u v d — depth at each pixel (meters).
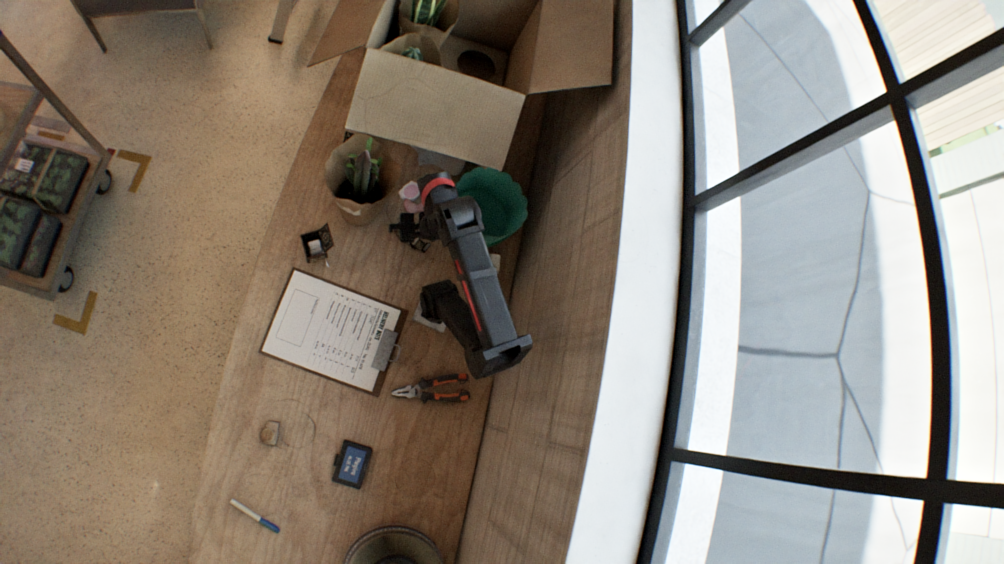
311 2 2.077
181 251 1.688
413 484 0.996
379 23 0.862
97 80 1.659
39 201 1.250
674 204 0.731
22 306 1.405
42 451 1.334
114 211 1.615
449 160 1.145
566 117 1.096
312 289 1.008
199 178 1.761
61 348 1.446
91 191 1.440
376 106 0.851
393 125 0.870
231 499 0.868
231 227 1.772
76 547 1.300
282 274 0.998
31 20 1.555
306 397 0.964
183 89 1.796
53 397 1.397
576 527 0.574
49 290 1.316
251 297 0.967
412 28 0.984
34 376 1.380
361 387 1.001
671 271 0.700
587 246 0.795
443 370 1.068
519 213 1.115
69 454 1.378
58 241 1.350
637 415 0.633
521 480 0.788
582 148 0.936
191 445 1.564
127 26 1.743
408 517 0.977
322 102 1.102
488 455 0.997
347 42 0.837
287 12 1.750
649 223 0.704
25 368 1.370
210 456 0.873
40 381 1.387
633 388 0.639
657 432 0.638
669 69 0.808
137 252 1.625
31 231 1.172
